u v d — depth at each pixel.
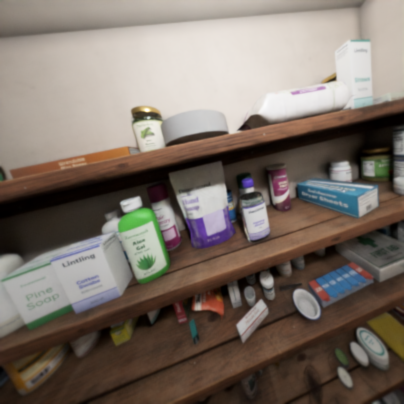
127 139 0.386
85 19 0.318
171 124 0.214
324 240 0.275
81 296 0.228
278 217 0.386
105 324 0.219
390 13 0.393
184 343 0.345
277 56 0.428
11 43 0.320
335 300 0.358
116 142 0.382
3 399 0.319
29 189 0.180
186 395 0.267
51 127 0.353
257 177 0.468
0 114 0.332
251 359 0.293
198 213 0.315
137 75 0.371
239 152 0.407
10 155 0.346
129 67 0.365
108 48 0.352
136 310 0.225
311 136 0.441
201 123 0.213
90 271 0.228
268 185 0.478
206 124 0.217
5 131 0.338
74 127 0.361
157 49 0.371
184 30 0.376
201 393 0.270
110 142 0.380
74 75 0.347
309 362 0.451
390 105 0.261
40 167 0.290
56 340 0.210
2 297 0.217
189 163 0.387
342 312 0.335
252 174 0.463
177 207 0.434
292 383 0.419
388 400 0.496
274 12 0.405
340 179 0.453
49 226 0.380
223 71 0.407
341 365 0.431
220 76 0.407
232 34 0.398
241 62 0.412
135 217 0.246
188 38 0.380
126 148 0.310
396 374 0.395
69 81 0.347
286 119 0.265
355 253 0.433
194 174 0.319
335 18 0.445
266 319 0.355
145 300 0.227
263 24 0.409
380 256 0.405
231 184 0.455
